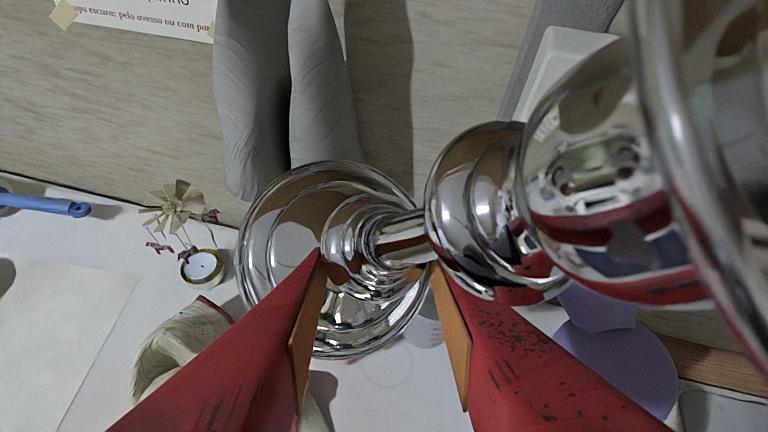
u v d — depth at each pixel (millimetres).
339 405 403
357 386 415
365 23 294
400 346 443
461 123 340
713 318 456
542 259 63
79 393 398
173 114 420
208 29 325
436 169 70
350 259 148
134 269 489
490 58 291
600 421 71
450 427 394
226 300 469
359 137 354
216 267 479
